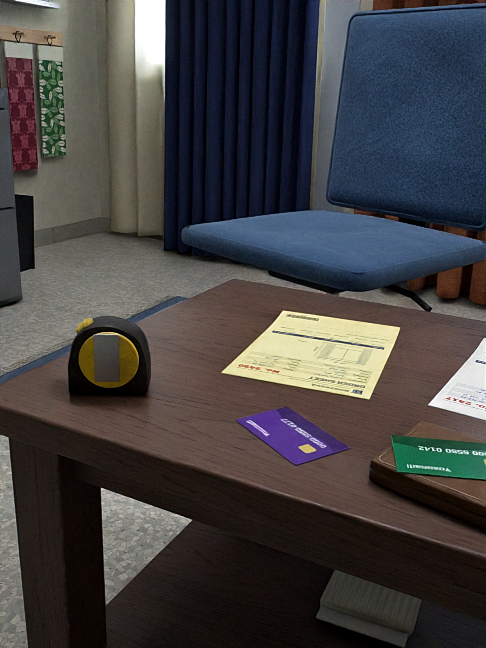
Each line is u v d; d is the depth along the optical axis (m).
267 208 2.786
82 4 3.150
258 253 1.191
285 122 2.630
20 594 0.991
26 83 2.876
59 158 3.204
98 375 0.597
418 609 0.777
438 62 1.348
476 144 1.308
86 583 0.671
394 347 0.756
